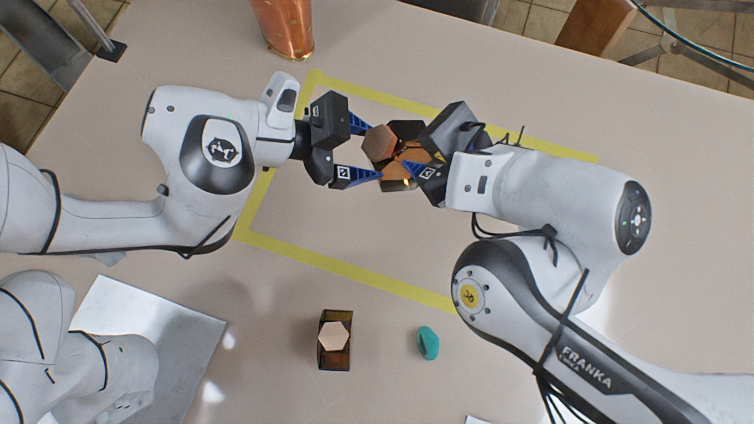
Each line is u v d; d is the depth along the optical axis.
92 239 0.554
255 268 1.102
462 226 1.138
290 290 1.084
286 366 1.026
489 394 1.006
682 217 1.147
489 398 1.004
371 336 1.048
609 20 1.415
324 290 1.084
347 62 1.306
